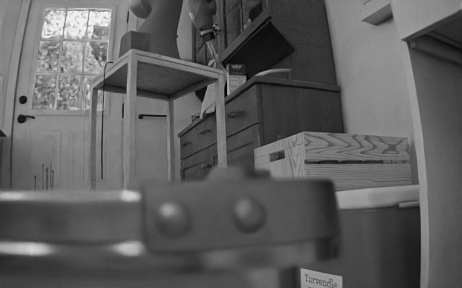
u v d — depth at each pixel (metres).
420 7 0.544
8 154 2.222
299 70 1.632
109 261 0.112
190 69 1.319
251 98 1.564
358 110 1.574
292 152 1.116
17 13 2.361
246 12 2.105
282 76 1.789
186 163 2.485
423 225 0.573
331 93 1.667
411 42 0.608
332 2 1.715
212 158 2.006
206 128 2.106
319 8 1.745
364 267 0.651
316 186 0.142
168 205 0.121
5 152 2.215
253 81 1.517
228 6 2.537
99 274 0.111
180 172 2.619
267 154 1.269
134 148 1.129
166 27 1.386
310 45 1.680
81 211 0.117
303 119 1.585
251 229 0.126
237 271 0.124
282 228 0.131
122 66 1.214
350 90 1.623
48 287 0.117
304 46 1.665
